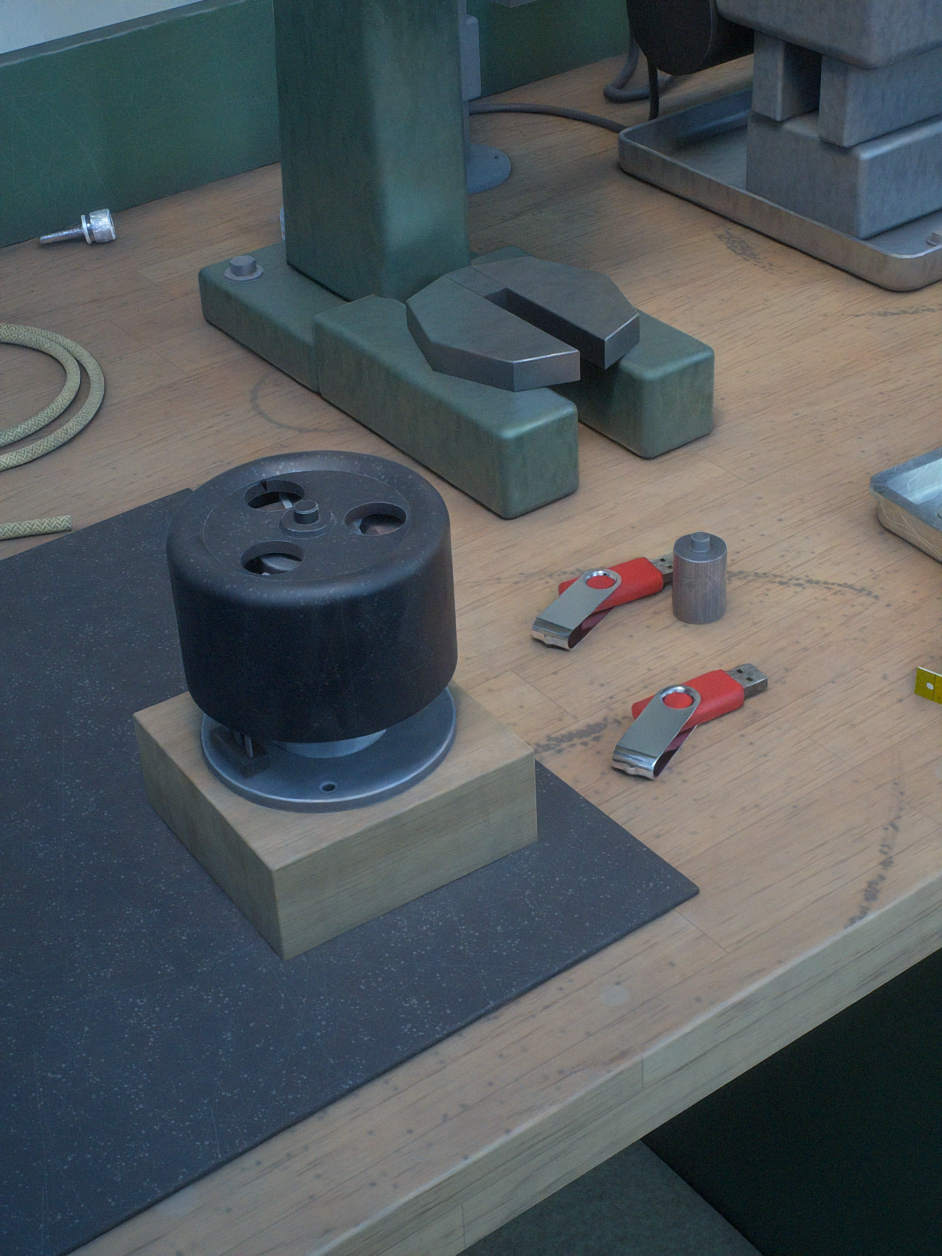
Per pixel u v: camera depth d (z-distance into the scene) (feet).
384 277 3.132
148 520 2.917
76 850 2.335
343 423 3.142
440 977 2.142
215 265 3.400
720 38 3.598
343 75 2.999
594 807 2.355
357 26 2.918
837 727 2.470
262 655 2.047
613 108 4.161
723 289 3.459
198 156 3.895
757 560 2.777
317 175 3.173
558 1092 2.017
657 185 3.810
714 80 4.264
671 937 2.188
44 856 2.329
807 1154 4.091
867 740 2.447
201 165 3.908
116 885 2.283
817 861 2.276
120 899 2.264
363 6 2.894
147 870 2.302
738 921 2.203
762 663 2.584
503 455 2.821
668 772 2.415
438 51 2.994
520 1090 2.022
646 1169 4.586
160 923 2.229
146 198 3.868
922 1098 3.687
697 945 2.176
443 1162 1.952
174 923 2.228
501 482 2.849
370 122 2.993
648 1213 4.487
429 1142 1.973
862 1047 3.784
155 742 2.286
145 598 2.753
